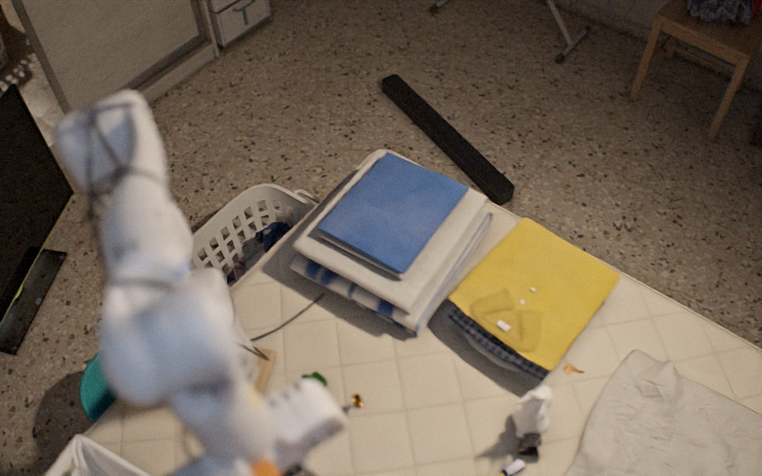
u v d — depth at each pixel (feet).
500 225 4.888
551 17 10.089
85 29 7.449
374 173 4.606
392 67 9.231
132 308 1.517
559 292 4.076
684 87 8.927
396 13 10.182
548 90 8.854
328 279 4.356
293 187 7.744
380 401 3.997
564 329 3.904
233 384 1.511
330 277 4.358
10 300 6.498
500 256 4.273
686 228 7.221
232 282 6.196
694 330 4.247
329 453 3.781
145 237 1.596
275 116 8.592
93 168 2.024
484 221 4.665
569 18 10.076
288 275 4.631
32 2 6.622
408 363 4.165
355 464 3.735
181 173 7.949
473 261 4.678
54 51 7.217
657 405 3.852
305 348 4.249
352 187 4.674
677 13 7.572
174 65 8.960
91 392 5.270
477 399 3.989
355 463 3.739
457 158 7.810
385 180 4.556
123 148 2.040
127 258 1.548
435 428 3.873
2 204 6.224
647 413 3.855
